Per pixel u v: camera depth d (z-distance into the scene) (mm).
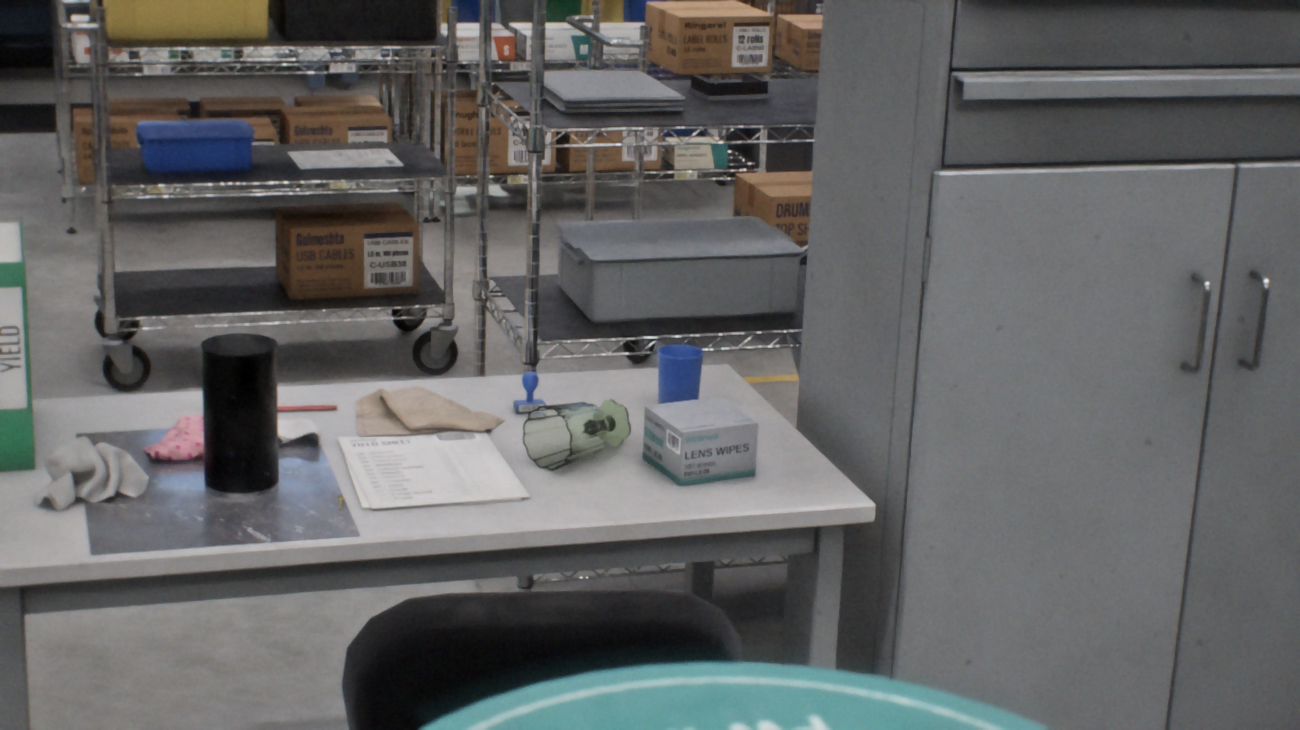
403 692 2266
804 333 3337
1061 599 3093
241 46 5450
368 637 2288
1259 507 3144
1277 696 3259
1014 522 3031
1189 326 3017
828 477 3045
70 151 7072
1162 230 2958
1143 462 3063
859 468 3143
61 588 2703
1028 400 2978
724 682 309
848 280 3149
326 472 2980
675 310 4139
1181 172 2939
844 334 3174
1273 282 3034
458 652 2246
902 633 3034
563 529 2832
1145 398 3032
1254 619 3203
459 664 2251
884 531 3065
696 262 4120
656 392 3379
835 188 3181
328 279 5793
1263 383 3081
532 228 3913
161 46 5401
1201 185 2954
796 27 6061
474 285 4378
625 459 3082
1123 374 3009
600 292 4084
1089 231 2925
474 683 2262
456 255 7080
